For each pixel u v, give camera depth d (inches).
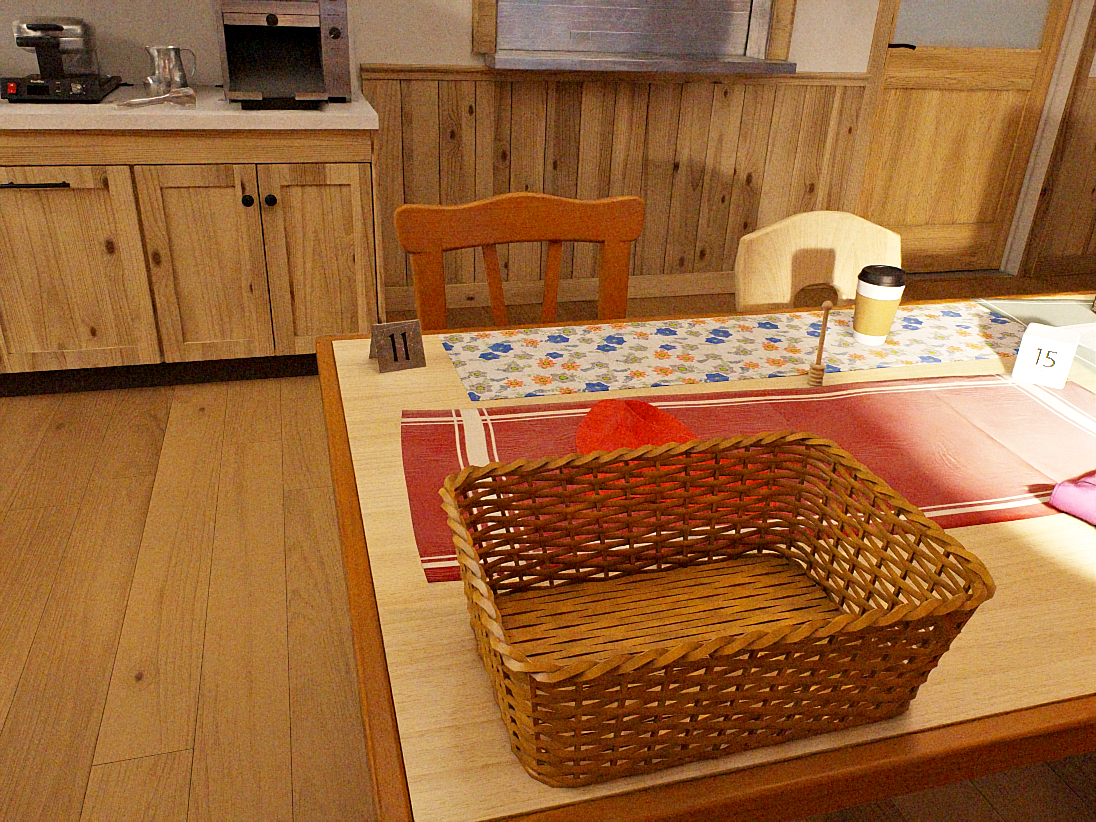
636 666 19.40
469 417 40.13
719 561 30.41
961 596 21.95
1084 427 41.85
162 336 105.44
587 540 28.65
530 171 134.88
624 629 27.01
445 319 57.27
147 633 69.74
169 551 79.58
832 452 28.96
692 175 142.39
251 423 102.55
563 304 144.82
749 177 145.27
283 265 105.69
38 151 93.55
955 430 40.99
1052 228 166.94
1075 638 27.94
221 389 110.44
